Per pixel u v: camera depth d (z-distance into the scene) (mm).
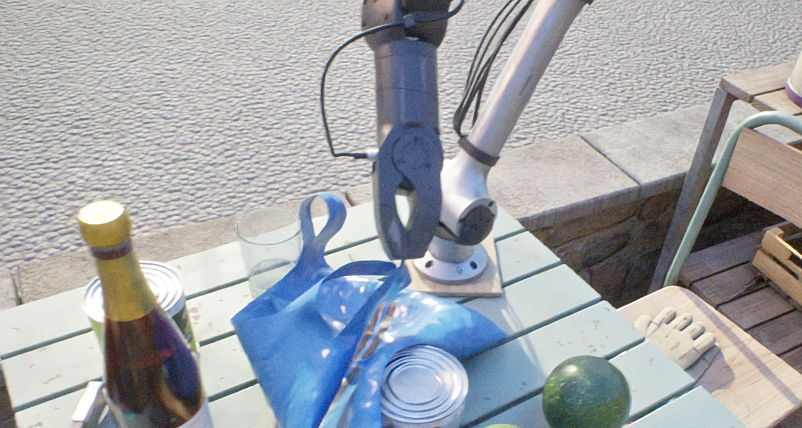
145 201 2275
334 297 927
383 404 689
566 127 2833
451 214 898
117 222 546
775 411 1205
